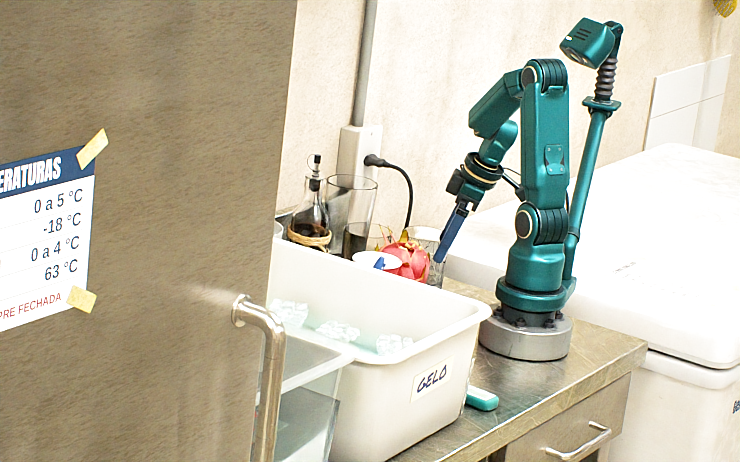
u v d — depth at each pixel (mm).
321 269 2834
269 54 1828
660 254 3595
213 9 1732
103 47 1613
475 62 3759
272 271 2881
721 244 3705
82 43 1589
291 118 3248
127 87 1656
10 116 1537
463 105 3764
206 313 1854
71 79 1589
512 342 2989
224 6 1745
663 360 3257
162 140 1719
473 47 3735
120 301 1730
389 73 3487
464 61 3719
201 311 1846
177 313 1812
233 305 1890
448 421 2702
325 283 2834
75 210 1639
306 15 3203
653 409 3288
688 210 3910
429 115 3657
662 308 3294
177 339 1824
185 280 1809
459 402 2714
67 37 1571
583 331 3158
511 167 4020
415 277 3110
